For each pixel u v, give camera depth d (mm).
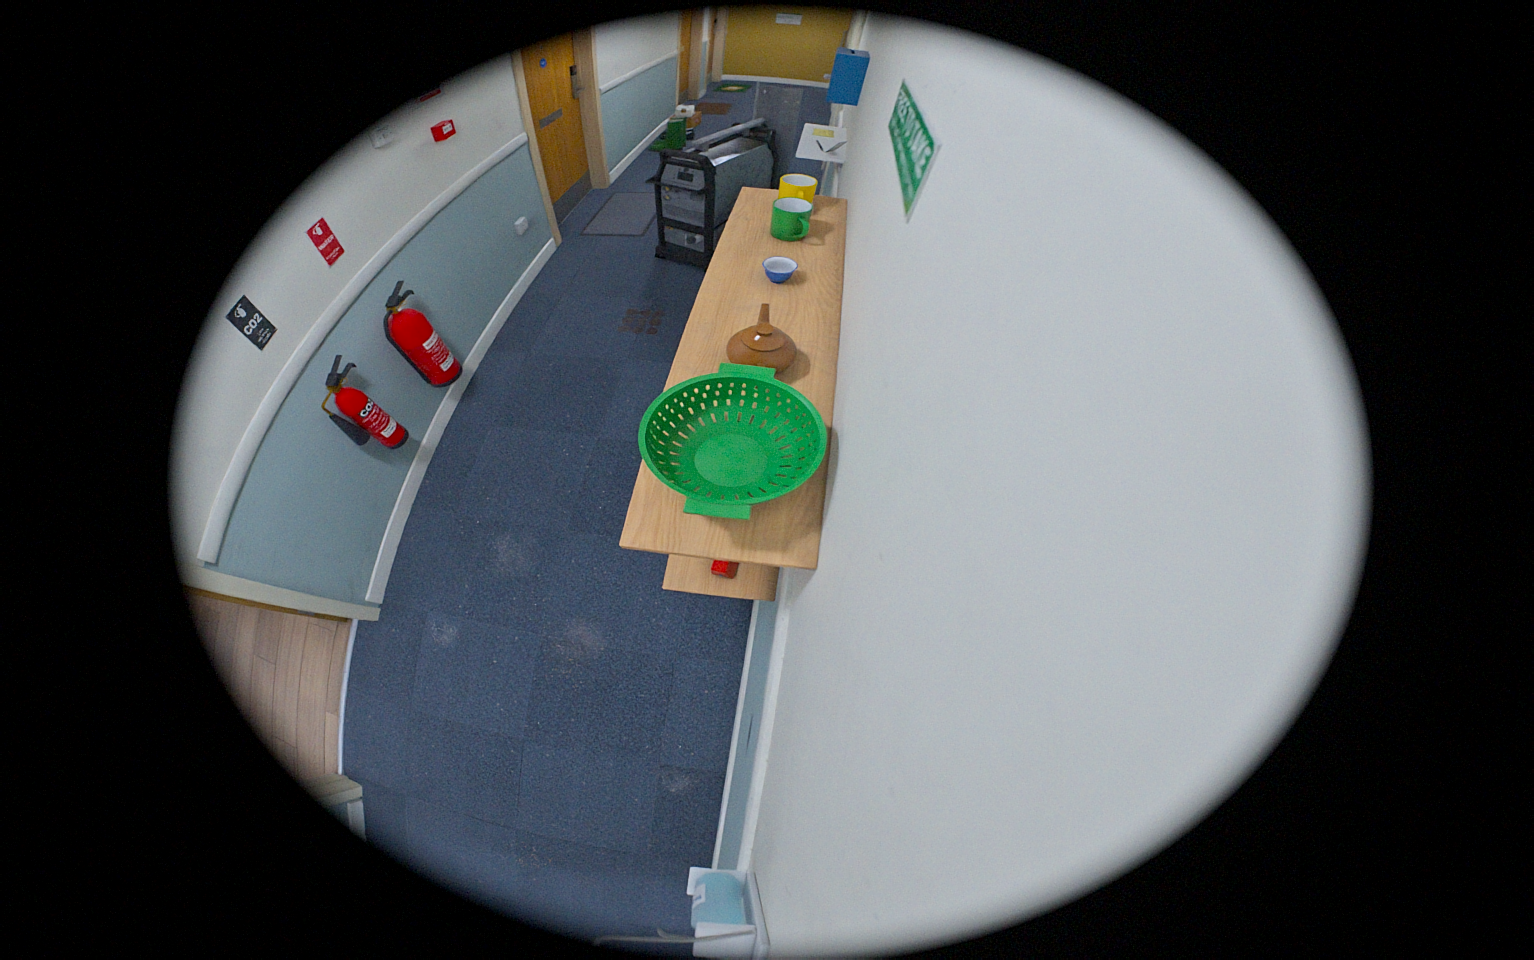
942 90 321
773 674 818
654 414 644
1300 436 67
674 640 1734
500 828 1307
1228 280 85
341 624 1578
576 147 2406
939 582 263
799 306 876
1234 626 78
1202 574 93
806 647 627
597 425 2081
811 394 790
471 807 1331
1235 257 80
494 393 2110
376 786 1284
